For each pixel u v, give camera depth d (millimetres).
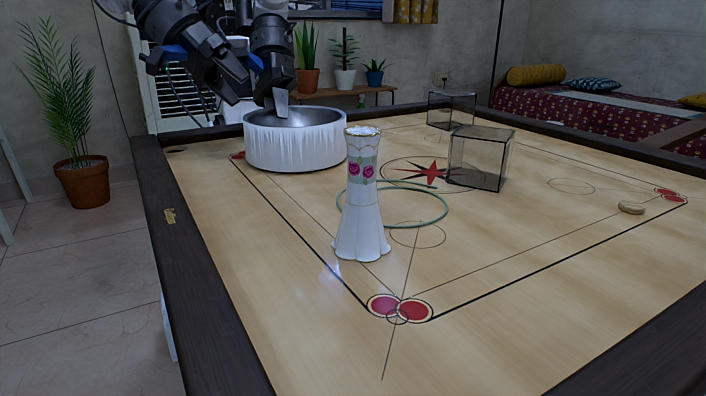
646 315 332
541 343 305
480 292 363
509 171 655
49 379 1062
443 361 289
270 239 451
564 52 3397
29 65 1989
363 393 264
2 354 1138
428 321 328
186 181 612
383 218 499
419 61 3190
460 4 3194
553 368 282
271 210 519
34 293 1403
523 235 460
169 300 323
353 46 2858
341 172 649
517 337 311
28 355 1138
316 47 2724
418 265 404
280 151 622
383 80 3085
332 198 555
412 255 421
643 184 605
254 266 401
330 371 281
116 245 1714
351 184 396
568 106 2643
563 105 2673
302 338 310
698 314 305
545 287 370
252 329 319
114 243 1730
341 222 419
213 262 378
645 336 284
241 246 437
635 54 2923
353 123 956
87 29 2059
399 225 474
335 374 279
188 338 283
